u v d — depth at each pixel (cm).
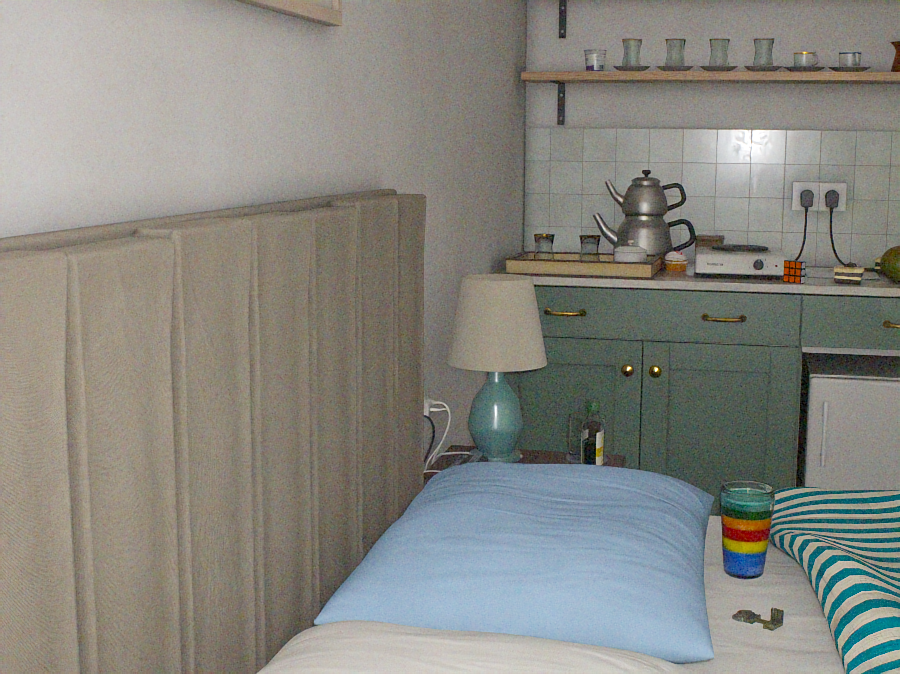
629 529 172.7
